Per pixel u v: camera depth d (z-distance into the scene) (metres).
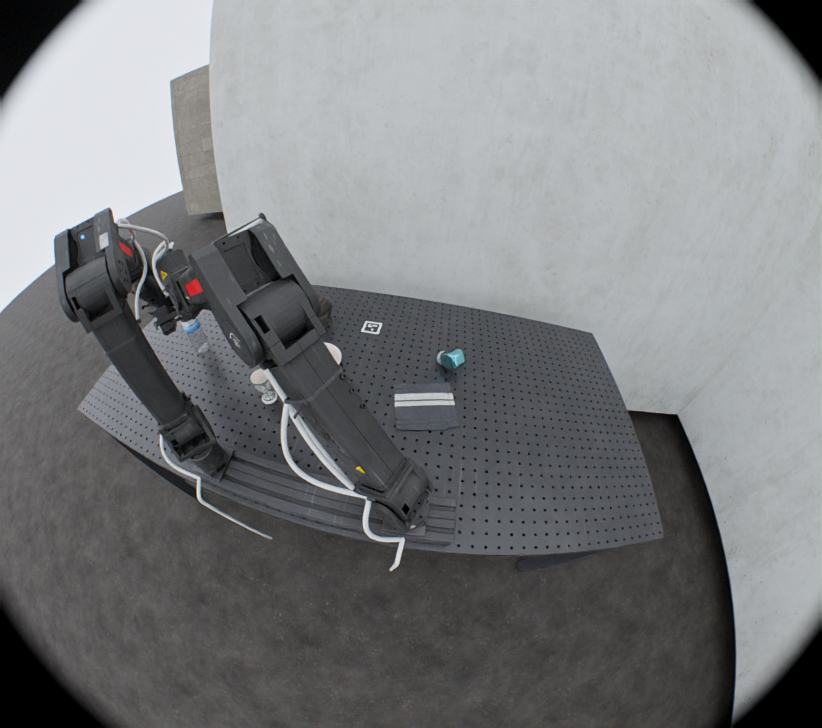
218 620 0.615
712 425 1.125
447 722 0.437
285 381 0.245
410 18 0.407
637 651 0.553
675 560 0.872
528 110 0.577
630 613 0.718
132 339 0.226
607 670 0.523
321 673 0.563
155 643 0.407
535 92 0.532
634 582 0.837
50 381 1.093
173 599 0.602
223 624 0.610
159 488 0.948
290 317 0.231
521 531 0.433
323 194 0.834
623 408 0.674
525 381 0.715
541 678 0.563
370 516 0.404
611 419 0.642
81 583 0.392
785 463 0.522
